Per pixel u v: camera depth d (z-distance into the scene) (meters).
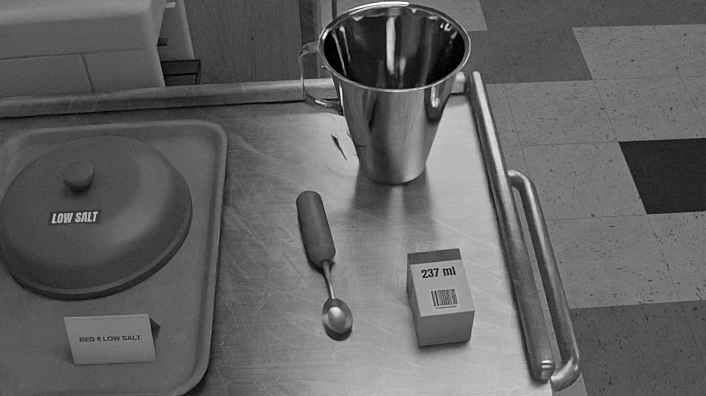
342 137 1.099
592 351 1.953
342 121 1.121
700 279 2.092
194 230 0.985
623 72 2.702
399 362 0.853
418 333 0.854
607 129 2.506
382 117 0.916
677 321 2.004
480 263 0.942
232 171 1.059
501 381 0.833
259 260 0.955
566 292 2.079
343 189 1.031
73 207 0.927
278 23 1.775
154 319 0.895
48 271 0.897
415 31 0.996
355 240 0.972
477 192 1.021
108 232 0.907
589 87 2.650
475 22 2.921
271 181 1.044
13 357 0.863
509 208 0.960
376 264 0.946
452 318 0.834
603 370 1.915
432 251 0.883
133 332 0.840
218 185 1.012
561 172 2.381
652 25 2.890
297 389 0.834
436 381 0.836
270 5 1.740
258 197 1.025
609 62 2.741
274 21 1.771
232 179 1.049
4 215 0.938
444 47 0.977
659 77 2.680
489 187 1.026
